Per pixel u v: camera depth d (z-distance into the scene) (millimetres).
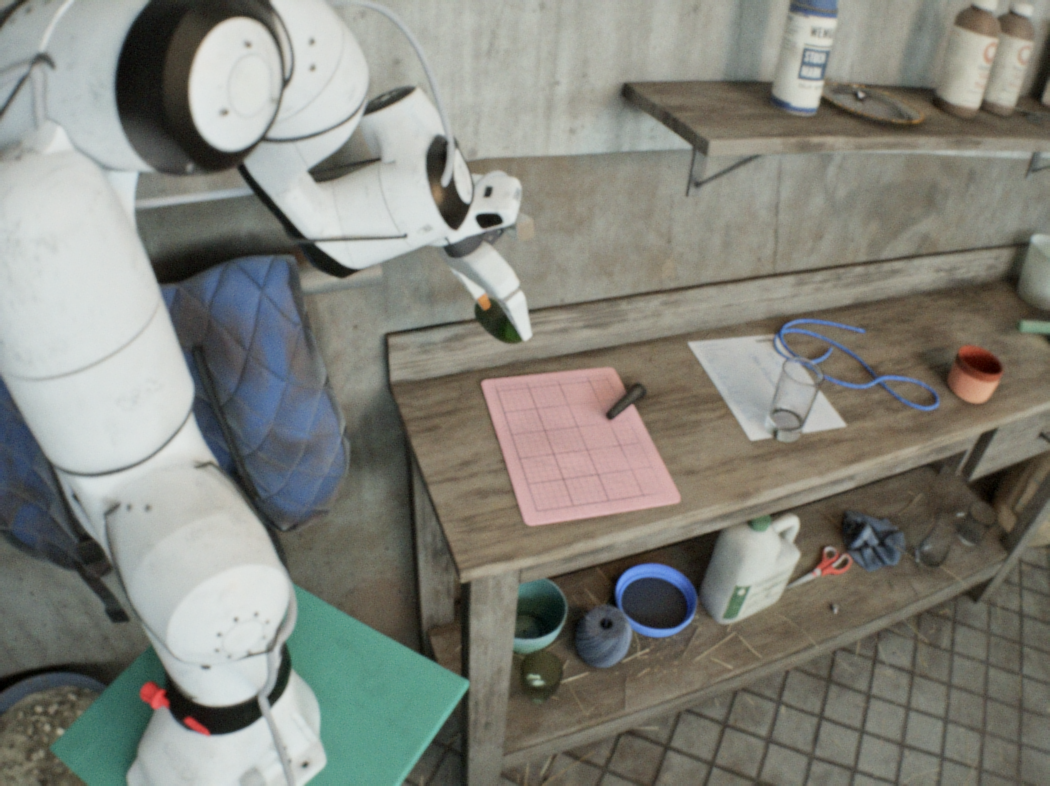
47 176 345
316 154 569
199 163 366
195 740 649
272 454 994
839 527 1855
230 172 920
